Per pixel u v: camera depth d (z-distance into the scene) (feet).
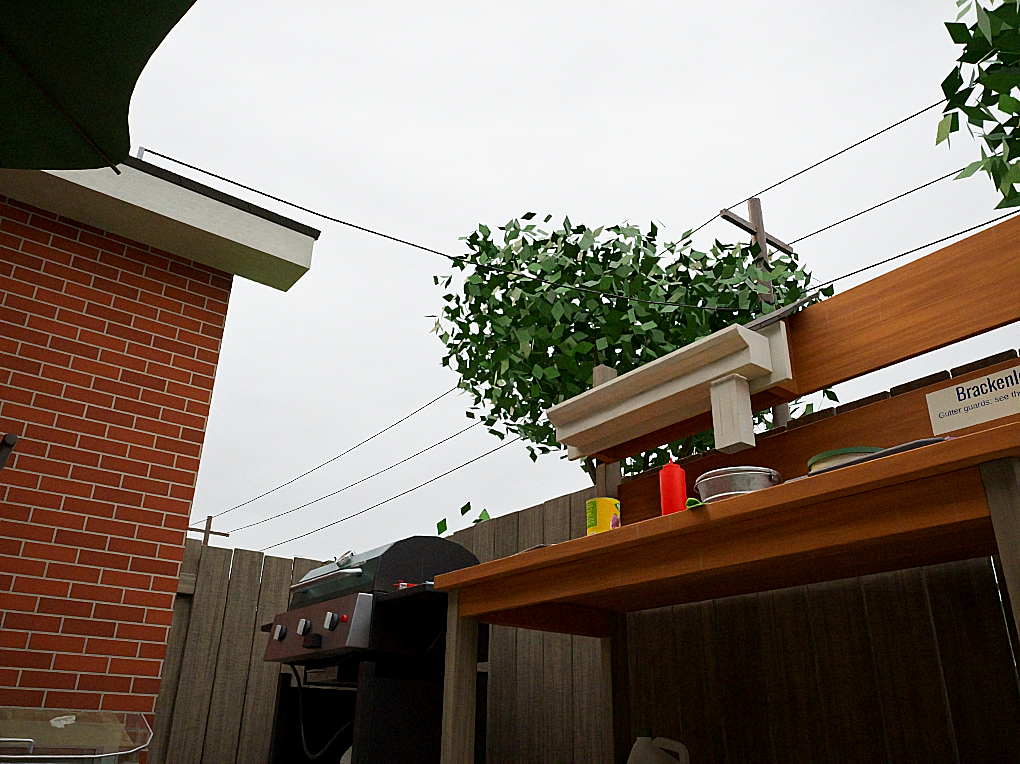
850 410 6.747
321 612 8.428
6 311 11.373
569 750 8.280
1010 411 5.604
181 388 12.536
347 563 8.880
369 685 7.699
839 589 6.411
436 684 8.133
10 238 11.713
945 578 5.795
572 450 8.435
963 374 6.075
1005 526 3.636
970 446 3.759
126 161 12.070
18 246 11.745
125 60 6.383
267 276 13.727
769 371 6.635
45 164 7.804
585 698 8.292
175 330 12.771
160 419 12.192
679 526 5.032
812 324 6.896
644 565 5.326
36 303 11.647
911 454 3.973
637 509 8.209
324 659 9.569
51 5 6.152
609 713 7.567
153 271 12.859
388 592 7.879
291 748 9.037
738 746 6.758
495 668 9.578
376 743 7.568
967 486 3.828
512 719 9.101
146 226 12.471
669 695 7.460
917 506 3.992
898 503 4.072
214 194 12.777
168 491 11.931
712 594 7.021
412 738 7.799
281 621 9.187
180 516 11.922
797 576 6.254
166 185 12.378
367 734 7.537
